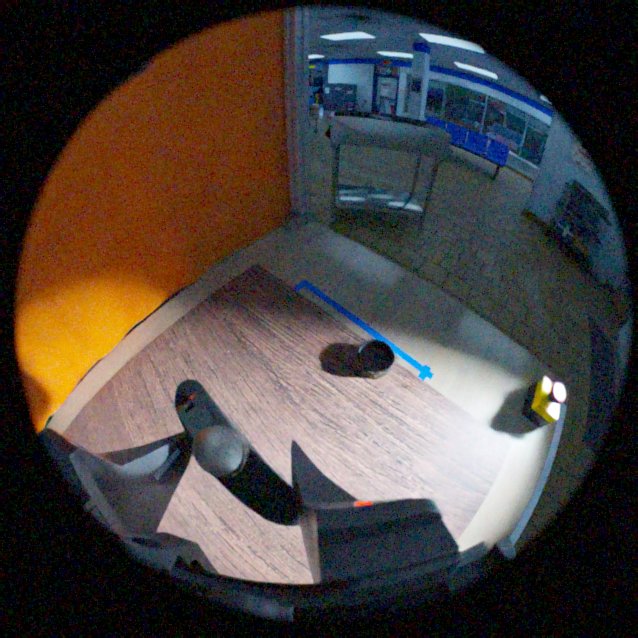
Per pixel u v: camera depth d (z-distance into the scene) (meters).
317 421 0.339
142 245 0.373
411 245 1.785
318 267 0.545
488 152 3.338
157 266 0.428
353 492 0.272
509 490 0.237
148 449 0.071
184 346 0.411
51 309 0.232
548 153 1.631
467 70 3.089
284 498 0.084
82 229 0.241
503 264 1.720
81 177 0.186
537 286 1.576
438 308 0.476
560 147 1.391
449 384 0.373
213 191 0.438
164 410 0.331
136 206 0.318
